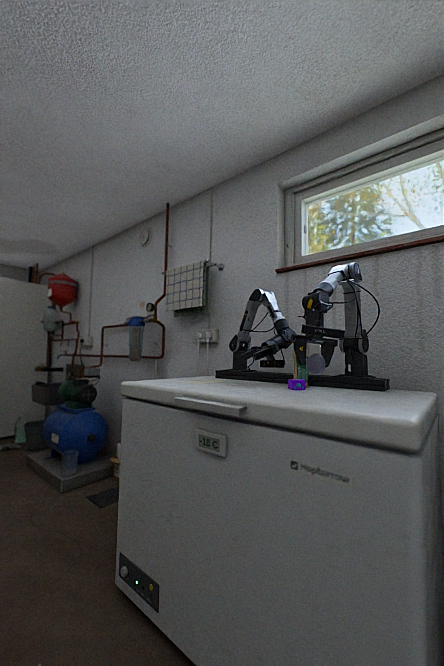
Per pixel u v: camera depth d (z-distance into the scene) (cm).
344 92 122.7
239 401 79.7
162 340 207.8
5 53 109.2
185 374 198.7
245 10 94.2
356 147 133.6
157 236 229.8
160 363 217.3
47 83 121.0
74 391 227.7
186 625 87.7
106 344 271.5
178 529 92.6
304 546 65.8
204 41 103.7
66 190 200.4
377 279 124.4
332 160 140.6
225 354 176.7
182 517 91.7
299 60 109.8
